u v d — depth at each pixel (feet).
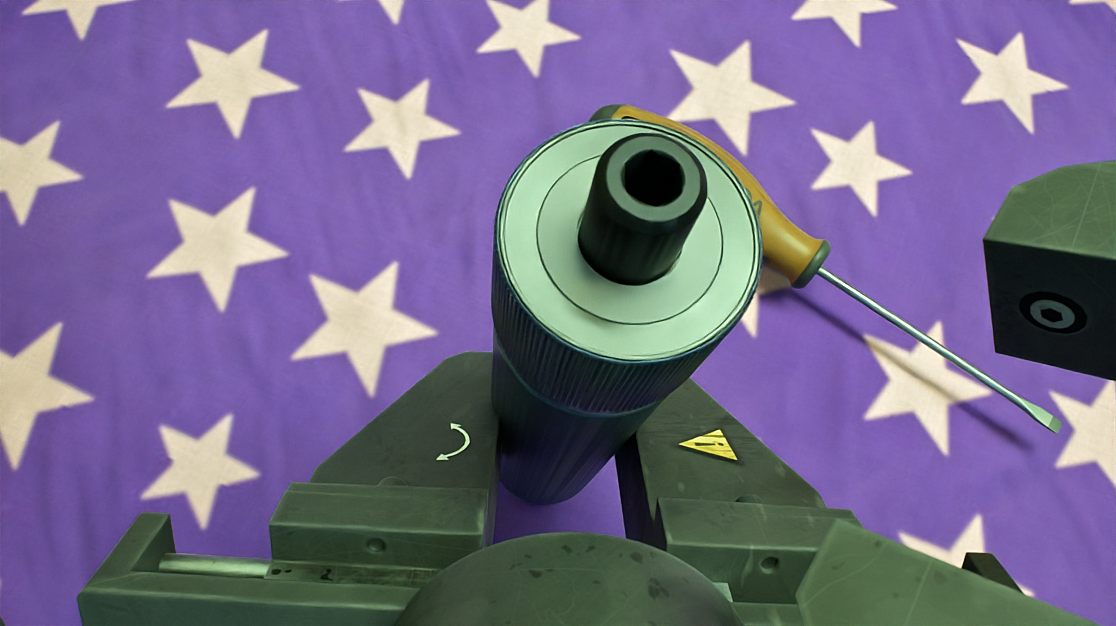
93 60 1.007
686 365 0.351
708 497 0.503
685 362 0.342
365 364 0.905
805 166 1.024
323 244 0.948
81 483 0.844
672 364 0.338
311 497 0.444
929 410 0.931
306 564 0.429
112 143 0.972
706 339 0.335
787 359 0.940
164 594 0.395
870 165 1.031
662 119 0.929
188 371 0.889
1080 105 1.085
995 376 0.950
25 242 0.924
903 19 1.111
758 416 0.915
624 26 1.075
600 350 0.332
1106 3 1.147
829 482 0.896
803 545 0.427
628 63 1.056
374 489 0.456
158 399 0.877
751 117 1.042
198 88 1.003
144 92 0.997
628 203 0.297
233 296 0.920
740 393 0.923
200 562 0.446
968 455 0.917
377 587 0.409
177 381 0.885
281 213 0.957
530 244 0.345
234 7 1.045
